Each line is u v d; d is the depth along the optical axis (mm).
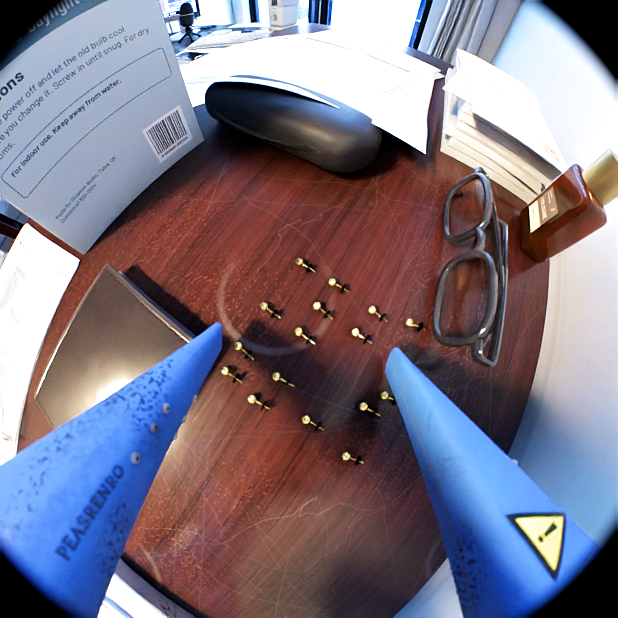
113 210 141
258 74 166
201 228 143
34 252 139
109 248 140
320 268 136
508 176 154
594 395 75
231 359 122
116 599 57
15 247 142
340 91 159
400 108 178
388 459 108
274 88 132
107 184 123
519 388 117
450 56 949
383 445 111
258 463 108
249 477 105
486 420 112
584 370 91
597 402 71
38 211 88
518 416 112
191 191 152
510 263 142
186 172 158
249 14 1246
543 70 209
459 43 798
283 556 91
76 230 122
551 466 81
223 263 137
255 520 98
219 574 85
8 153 53
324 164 138
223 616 73
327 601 80
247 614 75
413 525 96
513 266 141
